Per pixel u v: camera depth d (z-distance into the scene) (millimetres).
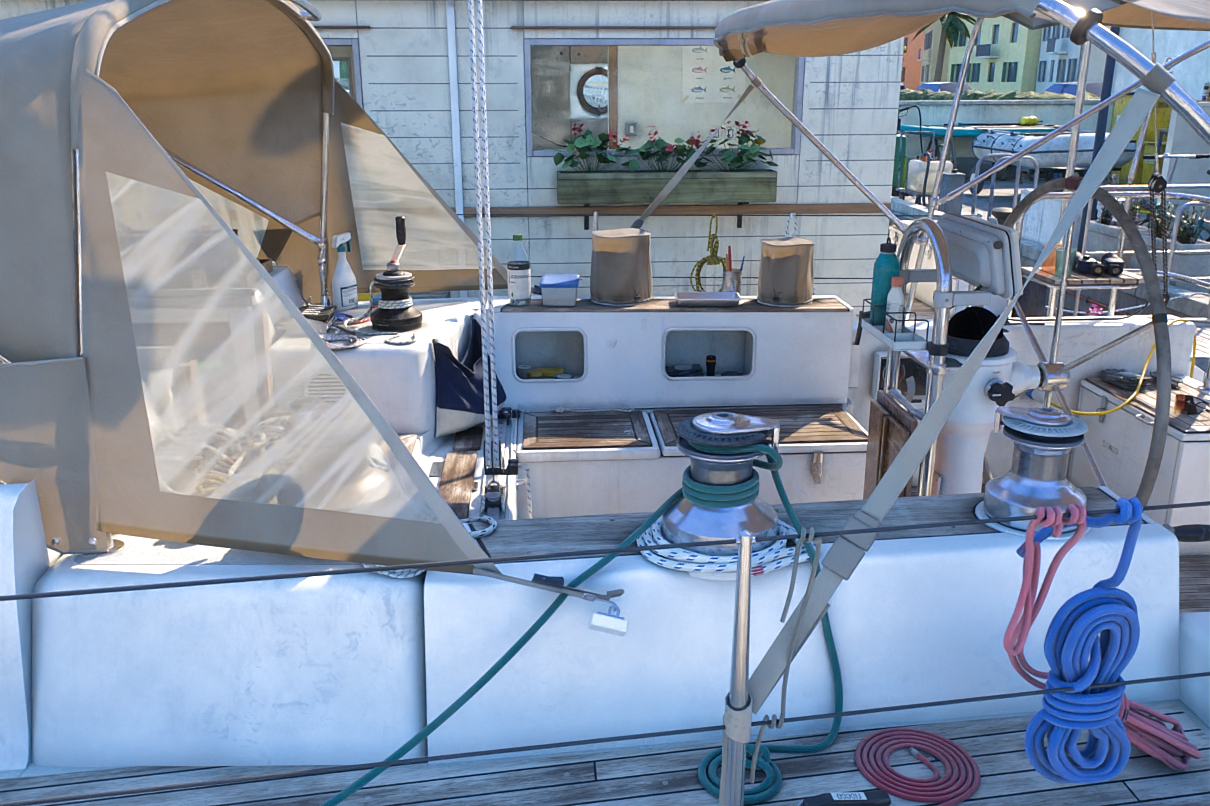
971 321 2832
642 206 5362
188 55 3198
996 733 1770
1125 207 4180
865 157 5371
